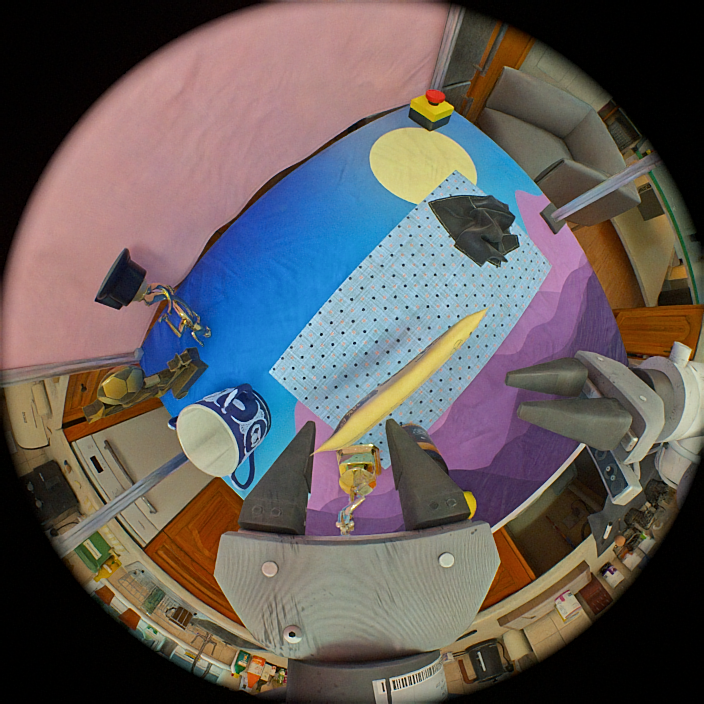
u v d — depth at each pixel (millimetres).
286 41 103
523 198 337
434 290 363
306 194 359
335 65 176
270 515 74
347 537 75
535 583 376
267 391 392
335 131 330
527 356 366
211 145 204
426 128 328
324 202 359
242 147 247
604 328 349
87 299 206
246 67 118
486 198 331
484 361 370
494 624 380
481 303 361
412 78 248
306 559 56
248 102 175
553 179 523
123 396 209
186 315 322
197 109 138
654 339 569
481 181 340
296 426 395
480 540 58
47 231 79
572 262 342
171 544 607
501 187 338
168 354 397
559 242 341
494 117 651
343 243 365
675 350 63
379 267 364
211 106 148
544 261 346
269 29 76
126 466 682
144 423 944
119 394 201
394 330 372
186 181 220
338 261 368
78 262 149
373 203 356
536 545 804
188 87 102
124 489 597
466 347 369
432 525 77
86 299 204
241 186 319
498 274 355
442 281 361
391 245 360
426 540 62
